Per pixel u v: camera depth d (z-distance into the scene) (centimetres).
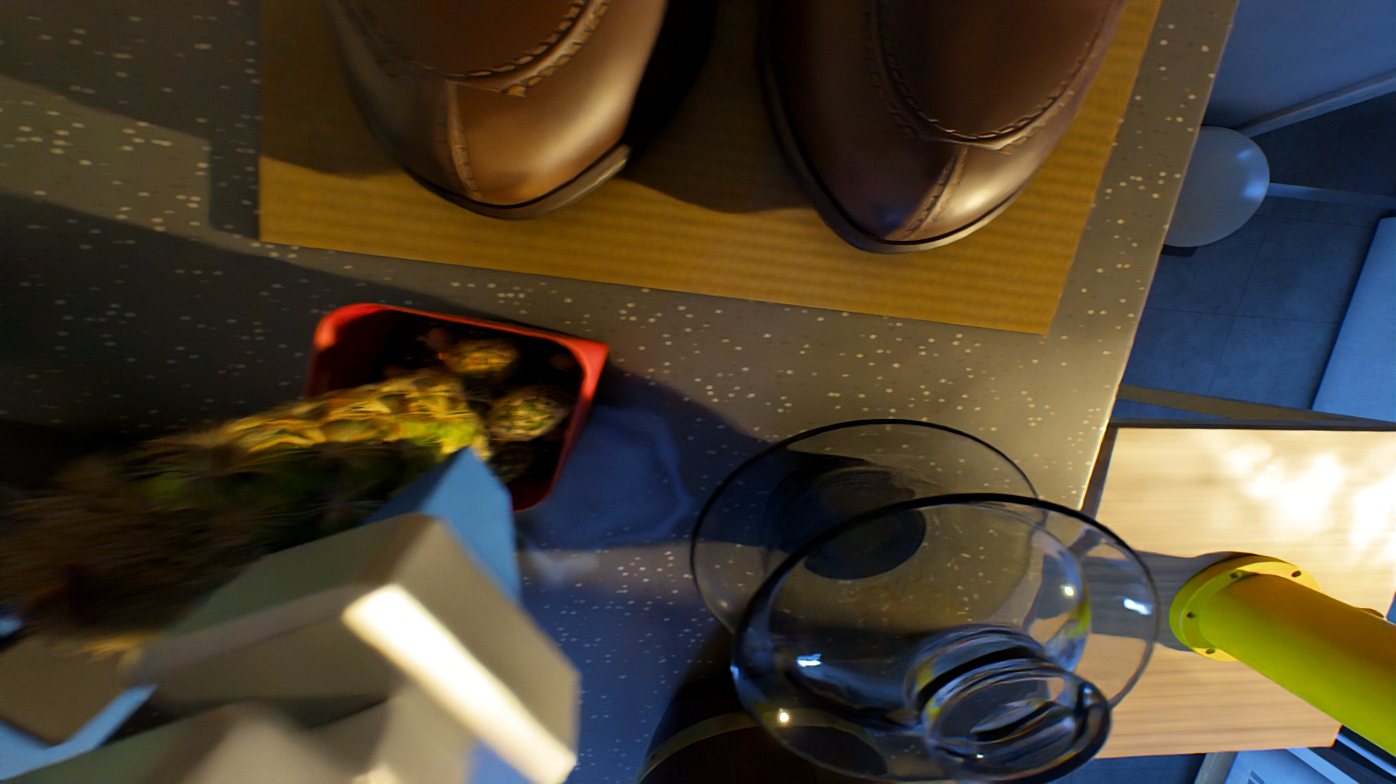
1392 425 36.7
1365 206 112.1
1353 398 114.6
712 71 13.6
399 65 9.7
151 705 16.8
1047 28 10.3
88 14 12.4
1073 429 17.3
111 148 13.1
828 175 12.5
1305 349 119.1
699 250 14.6
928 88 10.6
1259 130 72.5
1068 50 10.6
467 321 9.3
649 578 17.3
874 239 13.2
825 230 14.8
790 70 12.1
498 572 5.4
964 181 11.3
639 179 14.0
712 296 15.2
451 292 14.6
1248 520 35.0
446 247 14.0
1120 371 17.0
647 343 15.4
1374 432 34.2
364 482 5.7
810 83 11.6
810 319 15.7
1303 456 34.2
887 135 11.1
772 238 14.7
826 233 14.8
